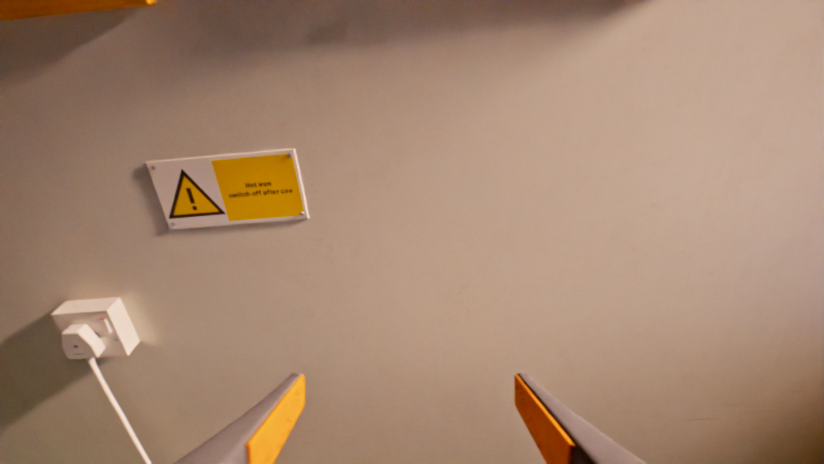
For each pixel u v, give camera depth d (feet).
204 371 2.550
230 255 2.213
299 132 1.939
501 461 2.868
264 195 2.063
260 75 1.836
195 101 1.885
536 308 2.339
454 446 2.809
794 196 2.052
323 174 2.023
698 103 1.872
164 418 2.720
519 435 2.761
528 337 2.424
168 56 1.807
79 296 2.328
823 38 1.758
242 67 1.823
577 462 0.362
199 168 2.008
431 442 2.795
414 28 1.754
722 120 1.902
